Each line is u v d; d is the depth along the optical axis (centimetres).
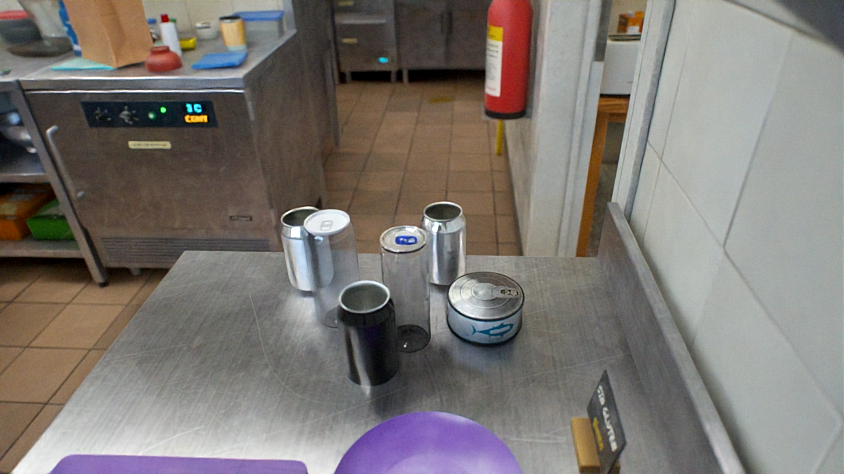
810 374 39.3
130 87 182.9
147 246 221.4
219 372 67.9
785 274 42.2
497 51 192.8
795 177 41.1
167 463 55.5
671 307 65.3
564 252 200.2
